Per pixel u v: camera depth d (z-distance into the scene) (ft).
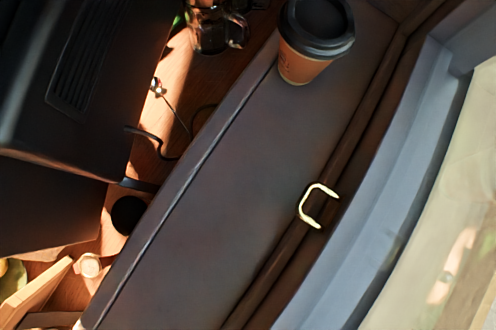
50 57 0.616
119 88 1.080
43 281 1.116
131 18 0.995
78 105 0.802
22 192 0.759
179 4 1.492
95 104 0.922
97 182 1.309
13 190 0.716
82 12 0.674
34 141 0.636
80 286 1.518
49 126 0.689
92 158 0.990
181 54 1.761
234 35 1.798
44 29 0.574
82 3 0.672
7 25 0.568
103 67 0.890
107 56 0.895
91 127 0.933
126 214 1.345
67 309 1.489
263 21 1.825
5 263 1.415
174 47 1.767
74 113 0.789
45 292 1.264
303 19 0.786
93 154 0.992
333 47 0.765
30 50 0.557
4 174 0.669
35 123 0.625
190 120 1.676
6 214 0.698
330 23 0.791
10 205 0.711
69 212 1.081
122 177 1.340
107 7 0.791
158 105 1.704
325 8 0.795
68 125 0.784
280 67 1.052
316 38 0.756
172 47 1.767
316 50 0.777
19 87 0.549
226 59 1.768
